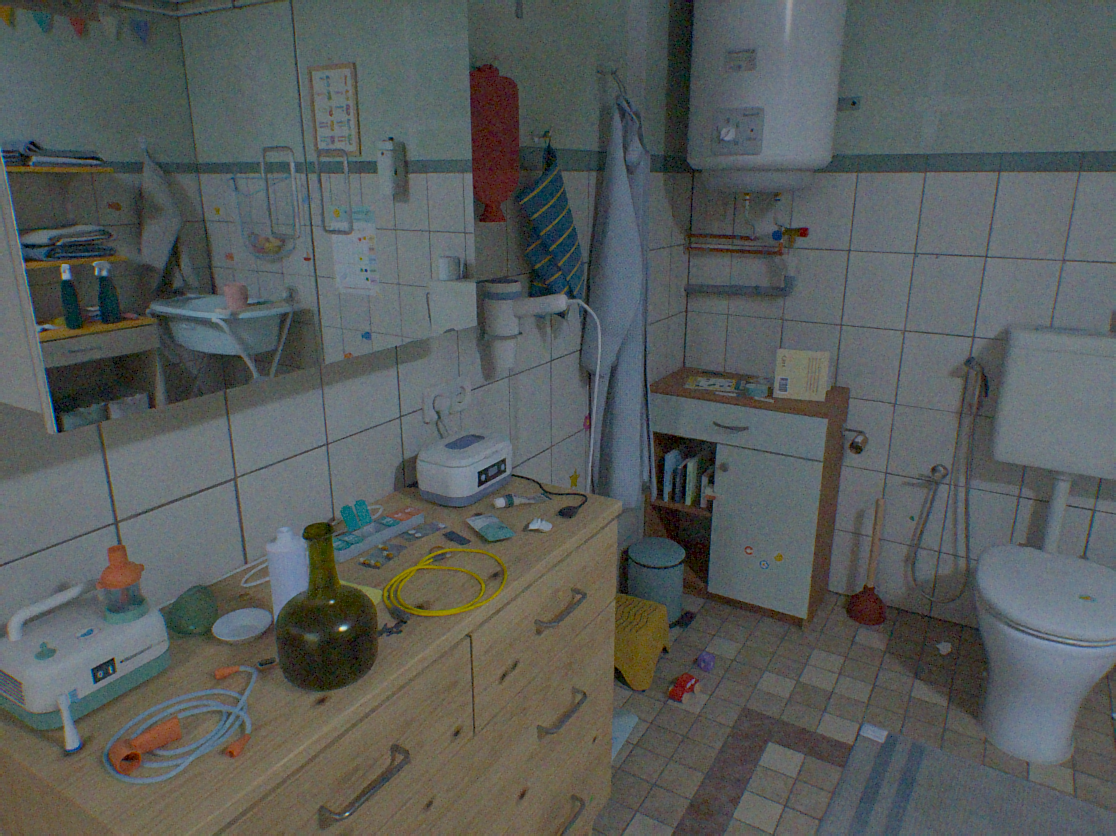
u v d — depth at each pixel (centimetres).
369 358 152.6
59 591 107.6
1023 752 207.6
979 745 212.8
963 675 242.7
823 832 183.8
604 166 222.6
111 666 95.9
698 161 235.7
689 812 190.1
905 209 246.6
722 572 274.2
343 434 149.6
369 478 157.7
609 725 172.8
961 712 225.9
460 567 132.2
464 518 151.2
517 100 173.4
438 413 171.8
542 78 189.4
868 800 193.3
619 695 233.0
